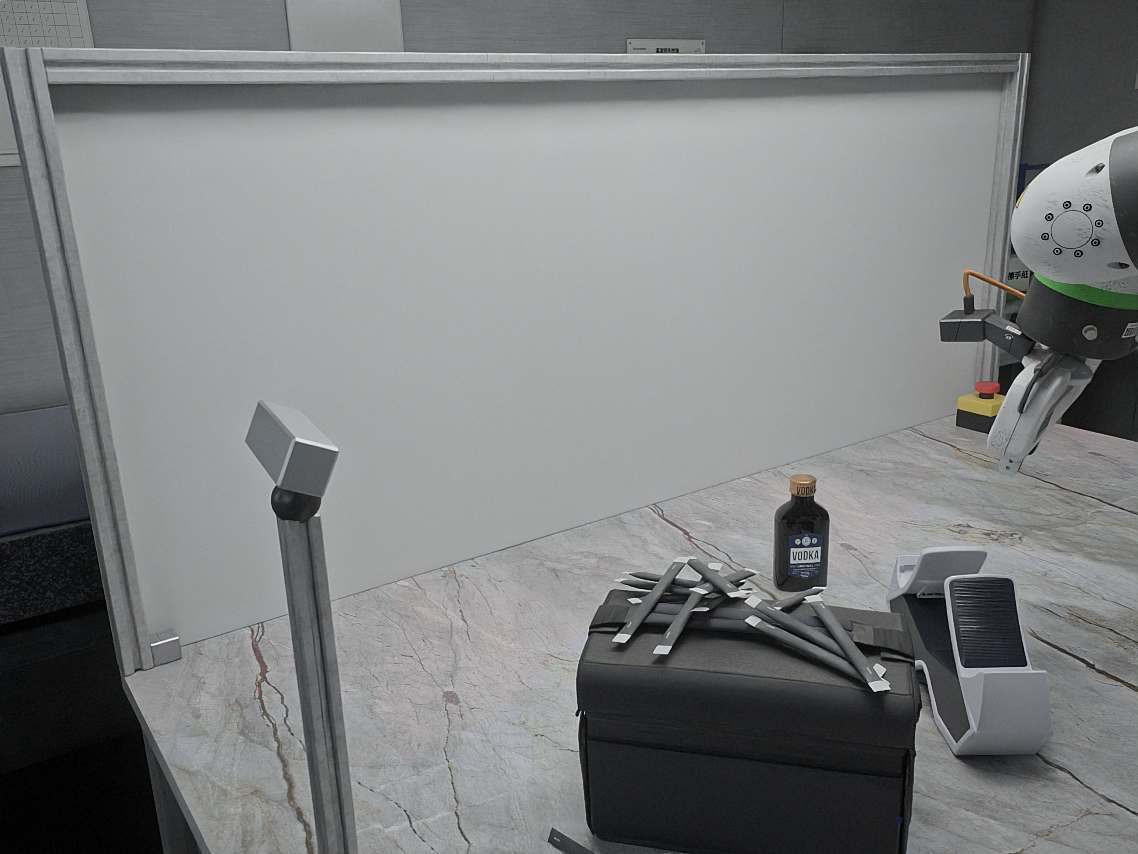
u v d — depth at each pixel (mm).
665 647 738
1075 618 1124
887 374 1736
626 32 2171
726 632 771
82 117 959
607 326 1368
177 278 1039
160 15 1685
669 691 725
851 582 1225
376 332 1177
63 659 1841
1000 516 1405
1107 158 745
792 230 1527
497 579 1265
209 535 1119
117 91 970
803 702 703
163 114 997
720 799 751
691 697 722
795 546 1183
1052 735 920
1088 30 2763
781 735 718
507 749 924
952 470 1587
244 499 1133
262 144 1057
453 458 1276
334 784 620
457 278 1222
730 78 1379
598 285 1344
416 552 1277
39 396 1719
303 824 837
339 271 1135
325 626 586
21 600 1184
